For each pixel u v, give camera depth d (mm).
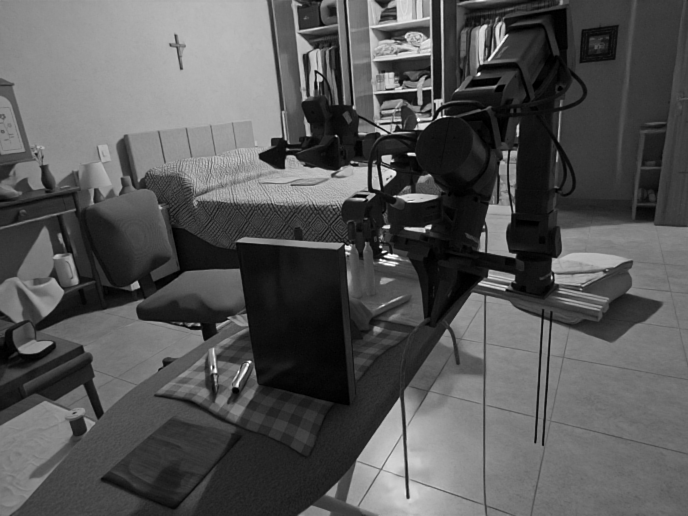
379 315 823
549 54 643
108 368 2414
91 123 3264
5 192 2598
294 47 5121
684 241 3535
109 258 1830
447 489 1509
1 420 854
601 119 4481
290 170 4280
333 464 501
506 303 2767
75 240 3237
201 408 611
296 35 5159
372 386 627
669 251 3362
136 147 3493
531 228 759
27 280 2989
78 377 1645
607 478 1500
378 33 4921
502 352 2261
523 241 768
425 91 5194
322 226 2809
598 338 2313
